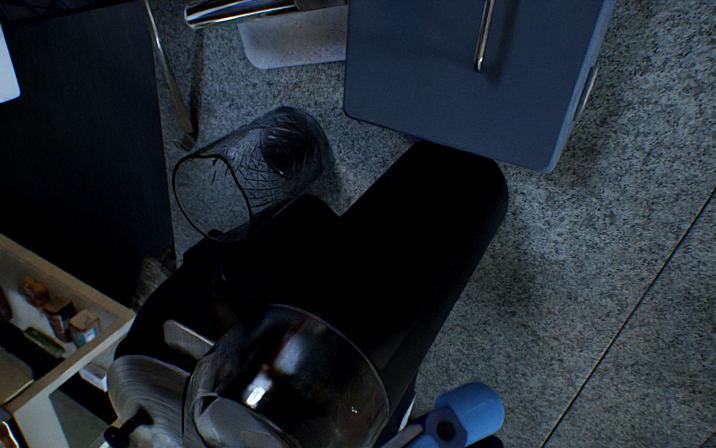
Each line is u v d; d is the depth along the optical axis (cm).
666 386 52.8
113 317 267.4
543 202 49.3
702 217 43.1
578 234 49.2
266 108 60.3
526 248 52.7
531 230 51.4
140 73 200.7
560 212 49.0
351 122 55.5
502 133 38.4
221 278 32.3
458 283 38.7
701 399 51.6
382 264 33.6
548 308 55.0
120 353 54.8
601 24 32.0
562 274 52.2
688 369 50.6
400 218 37.5
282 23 53.1
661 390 53.3
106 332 258.9
